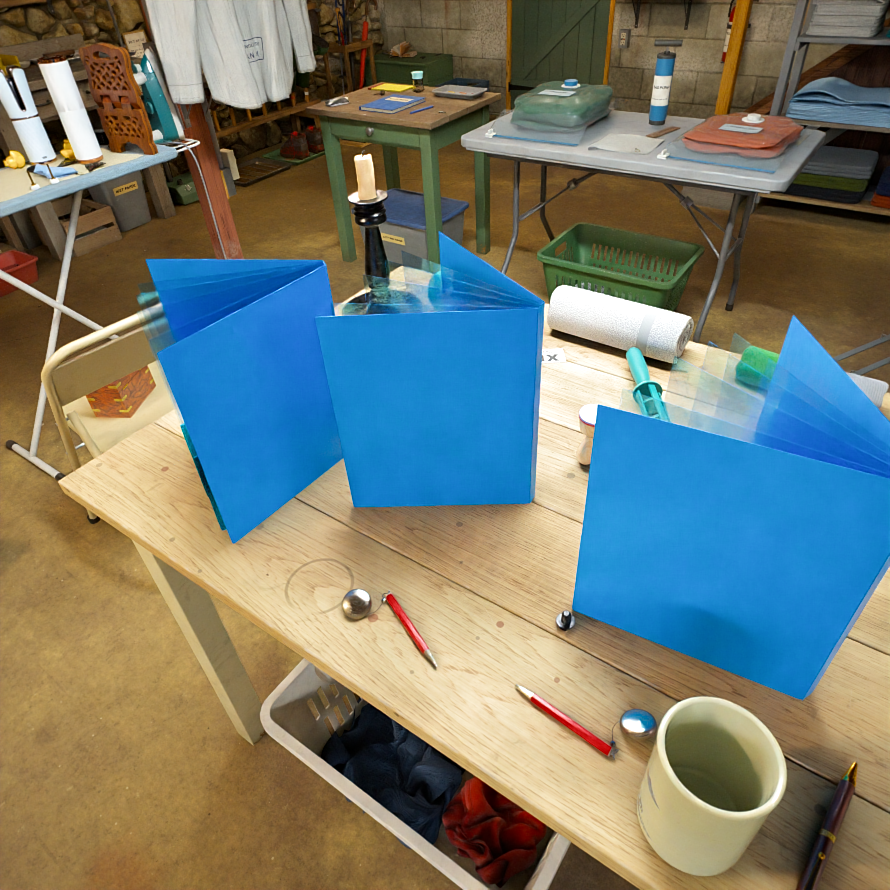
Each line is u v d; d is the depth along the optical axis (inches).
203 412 28.60
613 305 43.68
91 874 50.54
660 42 92.40
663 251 110.67
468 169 178.29
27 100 76.56
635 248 113.23
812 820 21.99
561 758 24.03
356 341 28.01
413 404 30.15
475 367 28.74
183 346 26.57
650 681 26.17
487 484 33.39
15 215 146.13
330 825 52.30
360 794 43.57
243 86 88.21
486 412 30.36
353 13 213.15
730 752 21.19
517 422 30.71
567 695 25.91
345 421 30.90
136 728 59.53
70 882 50.20
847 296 113.16
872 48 128.69
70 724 60.18
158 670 64.02
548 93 98.13
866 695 25.23
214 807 53.85
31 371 109.01
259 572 31.64
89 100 138.01
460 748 24.52
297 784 54.91
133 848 51.80
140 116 78.54
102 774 56.47
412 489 33.74
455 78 219.15
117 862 51.09
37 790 55.72
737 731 20.40
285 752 57.06
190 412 28.04
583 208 151.56
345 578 31.06
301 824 52.48
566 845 40.55
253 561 32.20
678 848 20.01
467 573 30.89
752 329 106.57
